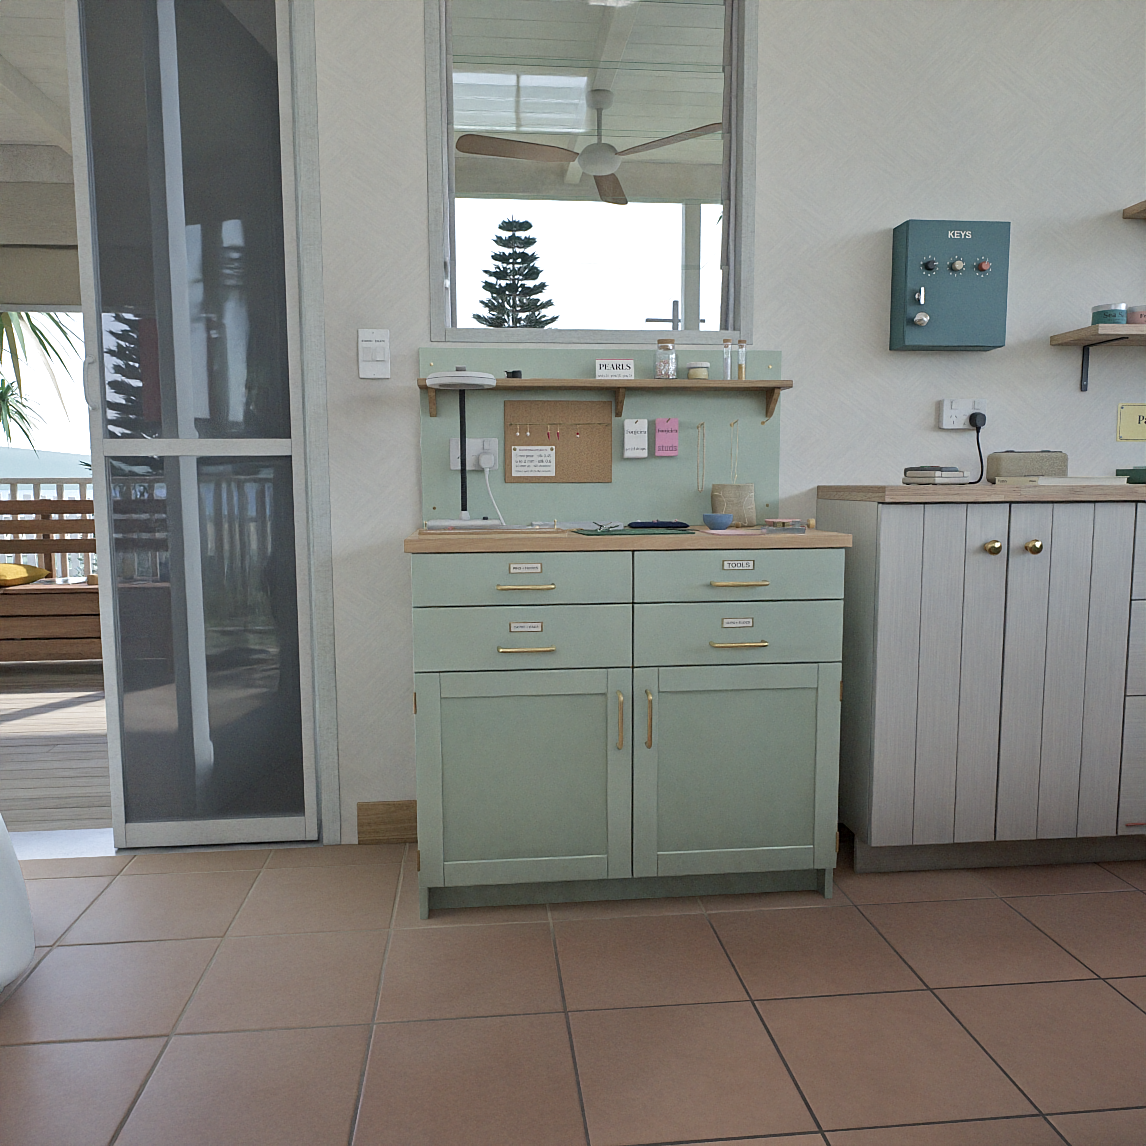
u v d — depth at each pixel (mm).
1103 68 2302
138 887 2076
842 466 2343
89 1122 1312
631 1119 1313
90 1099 1361
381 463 2228
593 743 1897
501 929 1872
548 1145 1262
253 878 2121
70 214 4610
